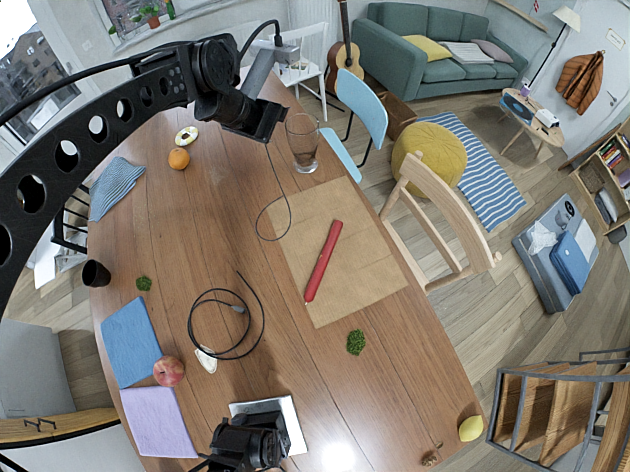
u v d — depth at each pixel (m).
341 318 0.499
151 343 0.461
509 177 1.560
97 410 0.789
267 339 0.482
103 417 0.639
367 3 1.410
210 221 0.588
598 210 1.374
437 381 0.438
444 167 1.161
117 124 0.095
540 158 1.679
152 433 0.370
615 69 0.612
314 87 1.920
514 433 0.687
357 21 1.487
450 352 0.462
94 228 0.586
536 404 0.726
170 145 0.704
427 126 1.257
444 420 0.399
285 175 0.639
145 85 0.112
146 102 0.146
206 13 1.058
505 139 1.737
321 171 0.643
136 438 0.352
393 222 1.400
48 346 0.873
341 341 0.480
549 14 0.906
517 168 1.604
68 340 1.055
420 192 1.358
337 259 0.545
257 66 0.292
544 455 0.445
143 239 0.570
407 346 0.472
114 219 0.597
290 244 0.559
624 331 0.955
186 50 0.150
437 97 1.914
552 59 1.261
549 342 1.064
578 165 1.605
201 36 1.179
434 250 1.335
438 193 0.589
